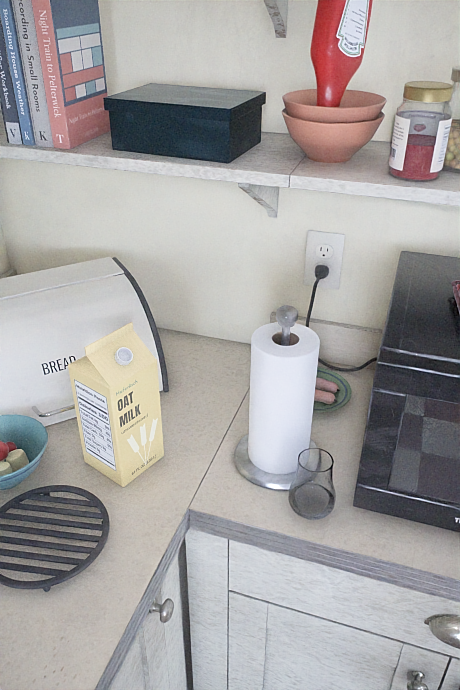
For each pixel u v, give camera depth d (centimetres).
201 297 127.8
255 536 88.1
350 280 114.8
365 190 81.0
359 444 102.5
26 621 74.5
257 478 93.9
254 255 118.6
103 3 102.8
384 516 89.0
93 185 122.1
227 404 111.7
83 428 93.5
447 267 97.4
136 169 90.3
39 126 94.0
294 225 112.6
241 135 89.9
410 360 74.6
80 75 93.3
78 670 69.4
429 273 95.5
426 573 80.8
